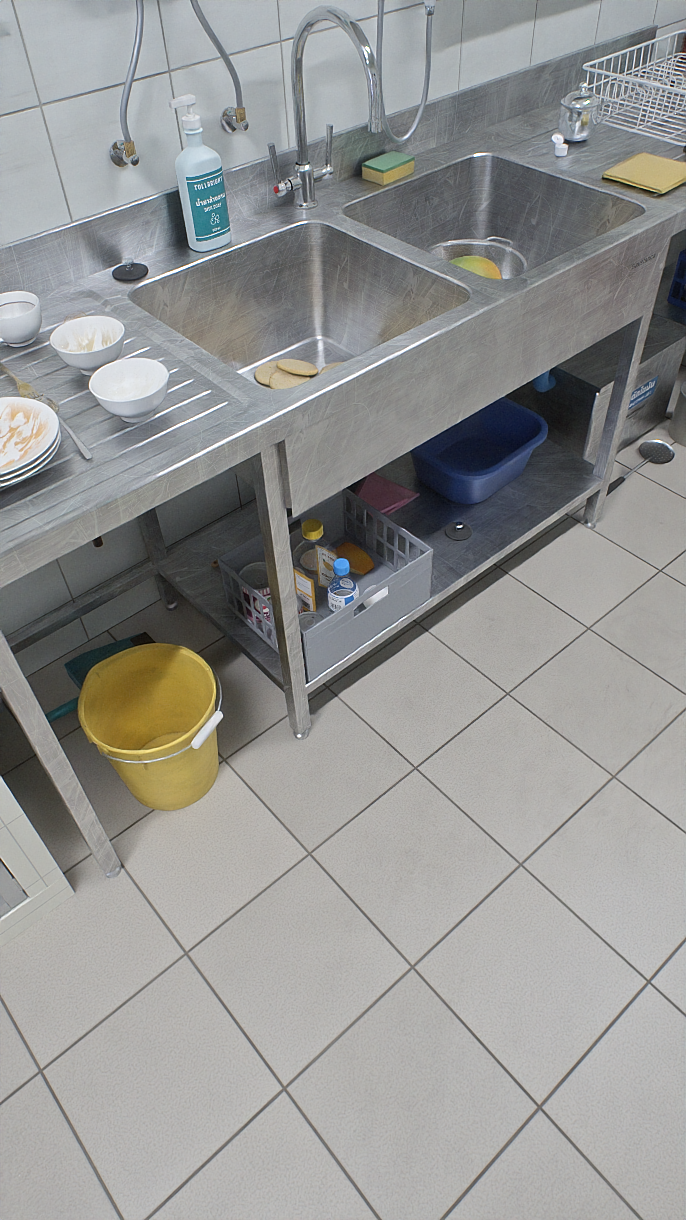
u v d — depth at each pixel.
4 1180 1.331
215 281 1.635
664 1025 1.449
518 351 1.567
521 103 2.057
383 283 1.645
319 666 1.747
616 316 1.735
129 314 1.457
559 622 2.088
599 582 2.177
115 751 1.547
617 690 1.939
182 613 2.157
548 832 1.703
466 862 1.665
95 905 1.633
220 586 1.965
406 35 1.753
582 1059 1.419
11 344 1.402
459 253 1.914
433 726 1.890
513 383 1.616
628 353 1.923
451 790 1.777
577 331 1.667
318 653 1.716
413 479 2.210
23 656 1.989
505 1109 1.372
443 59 1.849
